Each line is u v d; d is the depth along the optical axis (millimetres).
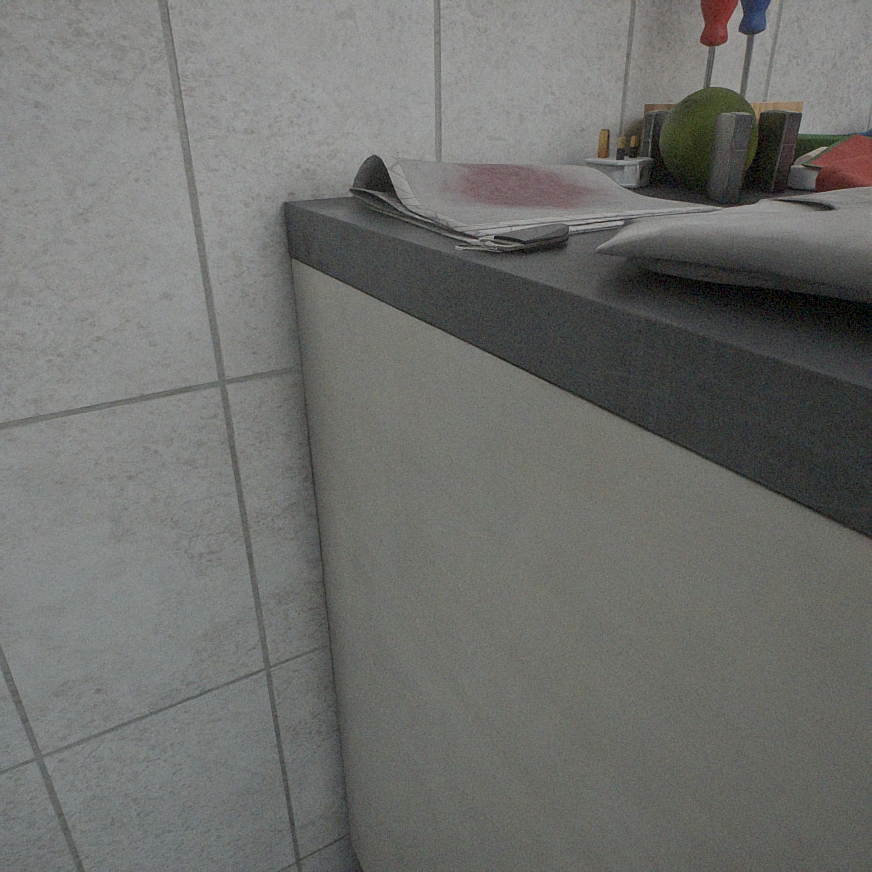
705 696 256
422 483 428
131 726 632
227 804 728
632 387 250
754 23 600
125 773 648
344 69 513
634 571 274
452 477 391
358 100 526
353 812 803
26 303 465
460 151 585
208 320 531
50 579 543
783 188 525
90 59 433
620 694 301
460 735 469
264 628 667
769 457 207
